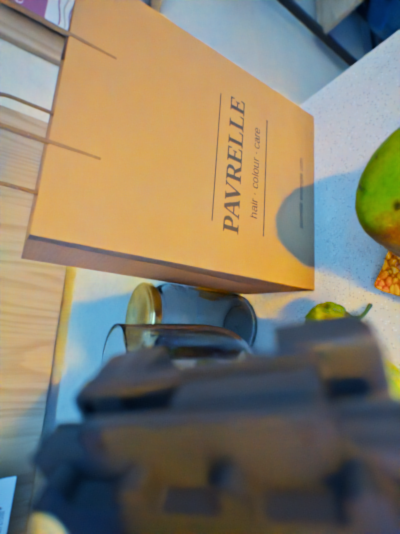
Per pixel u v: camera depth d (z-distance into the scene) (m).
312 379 0.053
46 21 0.212
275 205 0.318
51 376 0.395
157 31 0.263
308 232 0.342
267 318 0.387
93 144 0.220
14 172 0.403
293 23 0.936
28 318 0.379
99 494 0.064
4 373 0.355
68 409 0.398
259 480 0.053
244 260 0.284
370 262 0.289
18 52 0.453
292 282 0.317
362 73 0.331
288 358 0.058
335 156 0.342
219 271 0.267
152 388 0.067
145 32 0.256
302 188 0.347
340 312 0.279
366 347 0.058
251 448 0.051
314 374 0.054
